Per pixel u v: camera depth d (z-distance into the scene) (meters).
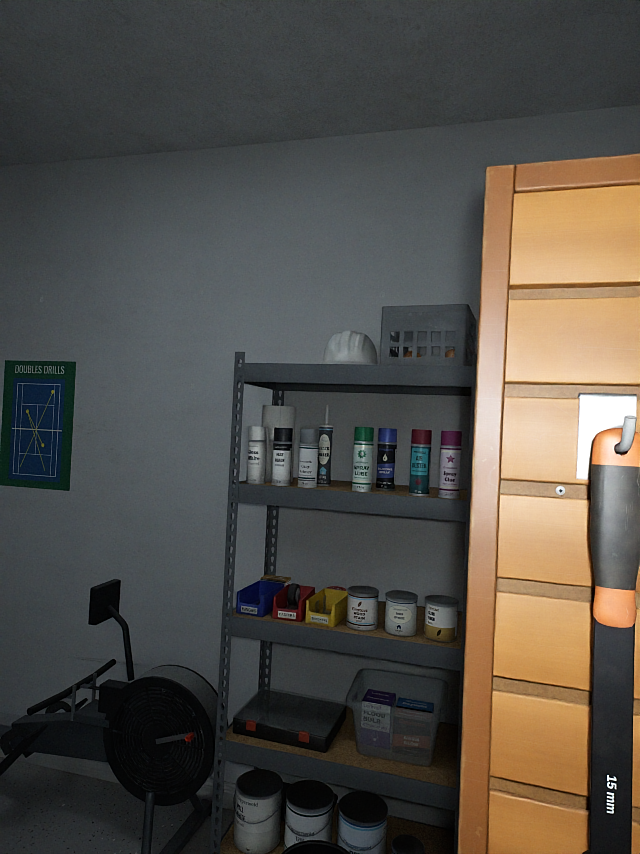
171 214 2.655
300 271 2.481
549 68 1.957
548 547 0.456
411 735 1.998
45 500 2.804
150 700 2.259
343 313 2.426
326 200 2.457
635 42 1.821
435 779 1.879
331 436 2.125
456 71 1.991
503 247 0.467
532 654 0.457
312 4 1.714
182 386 2.621
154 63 2.027
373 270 2.395
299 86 2.115
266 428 2.105
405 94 2.134
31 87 2.216
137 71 2.078
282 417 2.171
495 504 0.464
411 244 2.356
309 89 2.130
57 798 2.527
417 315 1.937
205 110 2.305
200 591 2.573
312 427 2.451
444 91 2.106
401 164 2.374
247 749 2.022
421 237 2.345
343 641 1.939
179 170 2.649
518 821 0.458
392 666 2.337
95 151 2.703
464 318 1.886
